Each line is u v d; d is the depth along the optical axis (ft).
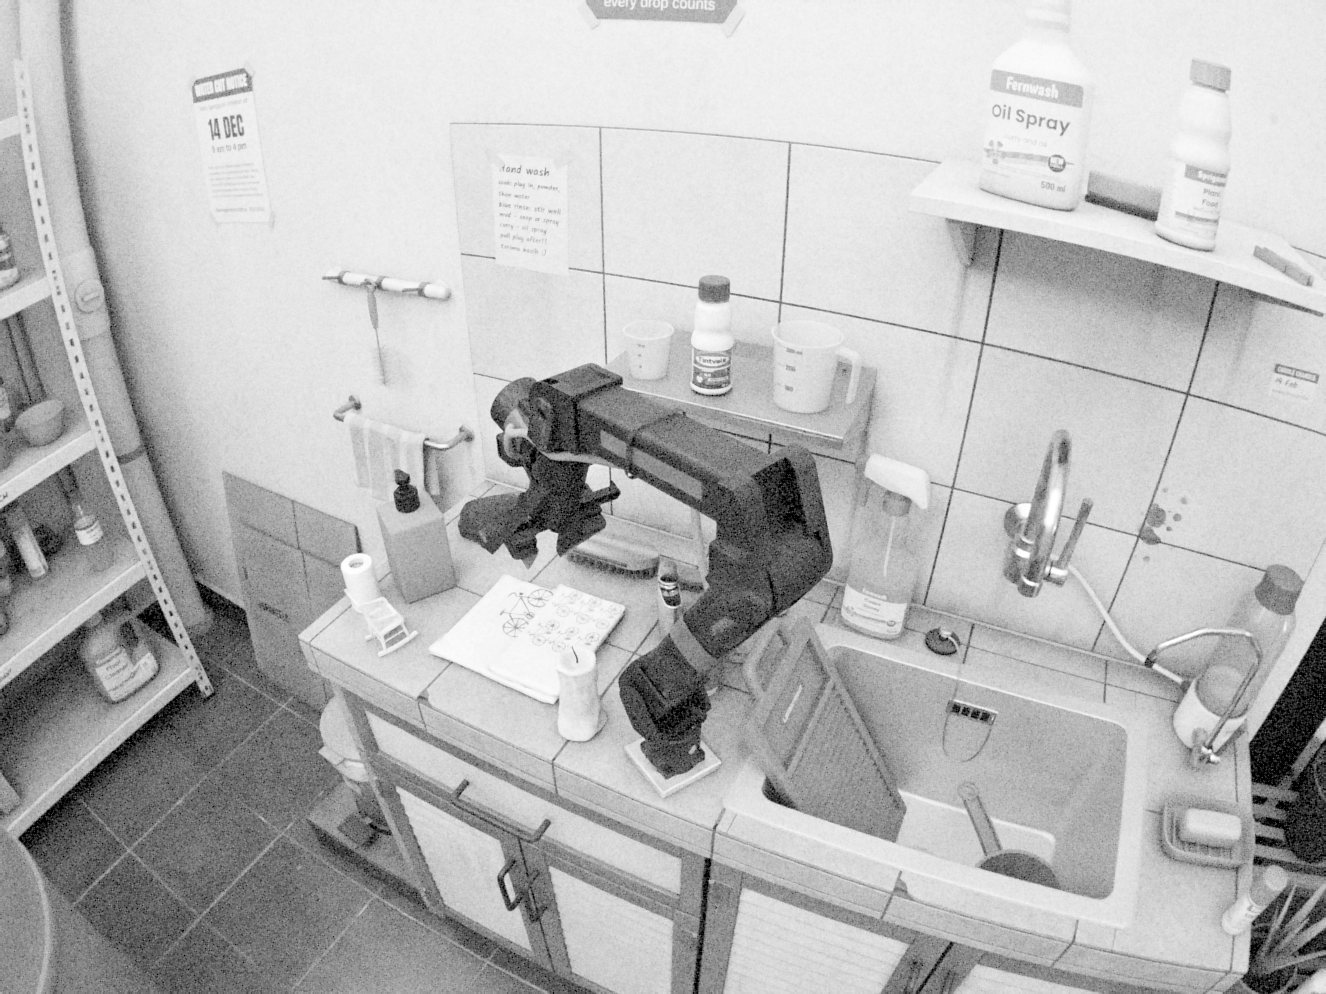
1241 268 1.663
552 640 3.357
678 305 3.401
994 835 3.053
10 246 4.093
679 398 3.045
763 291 3.191
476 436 4.406
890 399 3.168
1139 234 1.823
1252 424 2.484
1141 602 3.045
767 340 3.293
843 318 3.091
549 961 4.195
